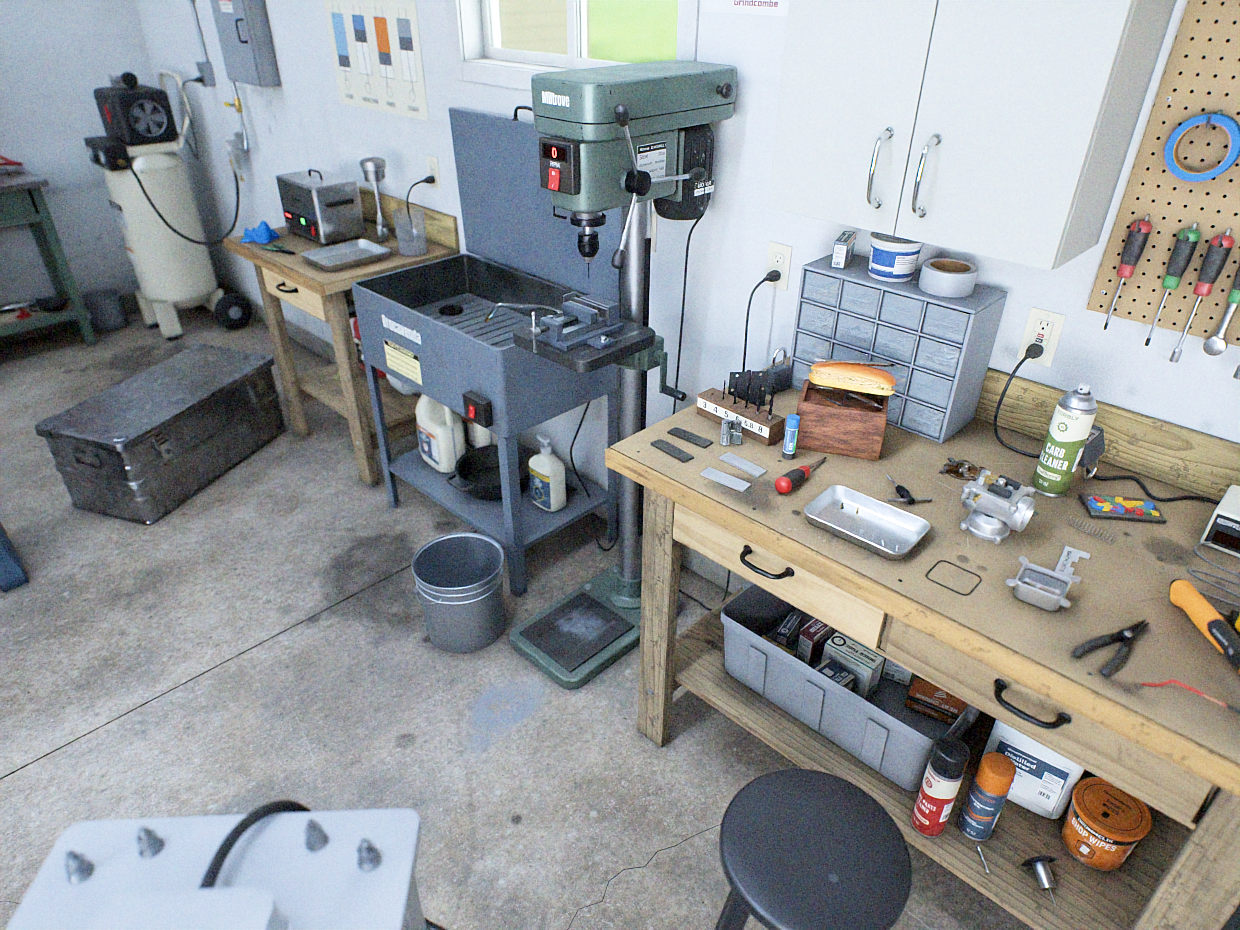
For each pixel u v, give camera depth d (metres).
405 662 2.421
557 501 2.738
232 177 4.228
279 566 2.800
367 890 0.951
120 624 2.550
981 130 1.399
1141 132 1.440
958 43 1.372
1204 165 1.378
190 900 0.880
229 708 2.267
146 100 3.931
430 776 2.083
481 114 2.571
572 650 2.401
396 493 3.124
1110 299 1.556
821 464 1.668
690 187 1.989
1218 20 1.296
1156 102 1.391
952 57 1.387
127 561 2.817
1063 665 1.193
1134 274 1.512
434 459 2.954
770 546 1.479
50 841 1.922
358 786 2.056
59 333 4.524
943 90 1.417
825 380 1.679
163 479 3.012
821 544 1.438
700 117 1.851
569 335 1.909
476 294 2.969
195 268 4.361
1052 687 1.183
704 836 1.946
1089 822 1.572
